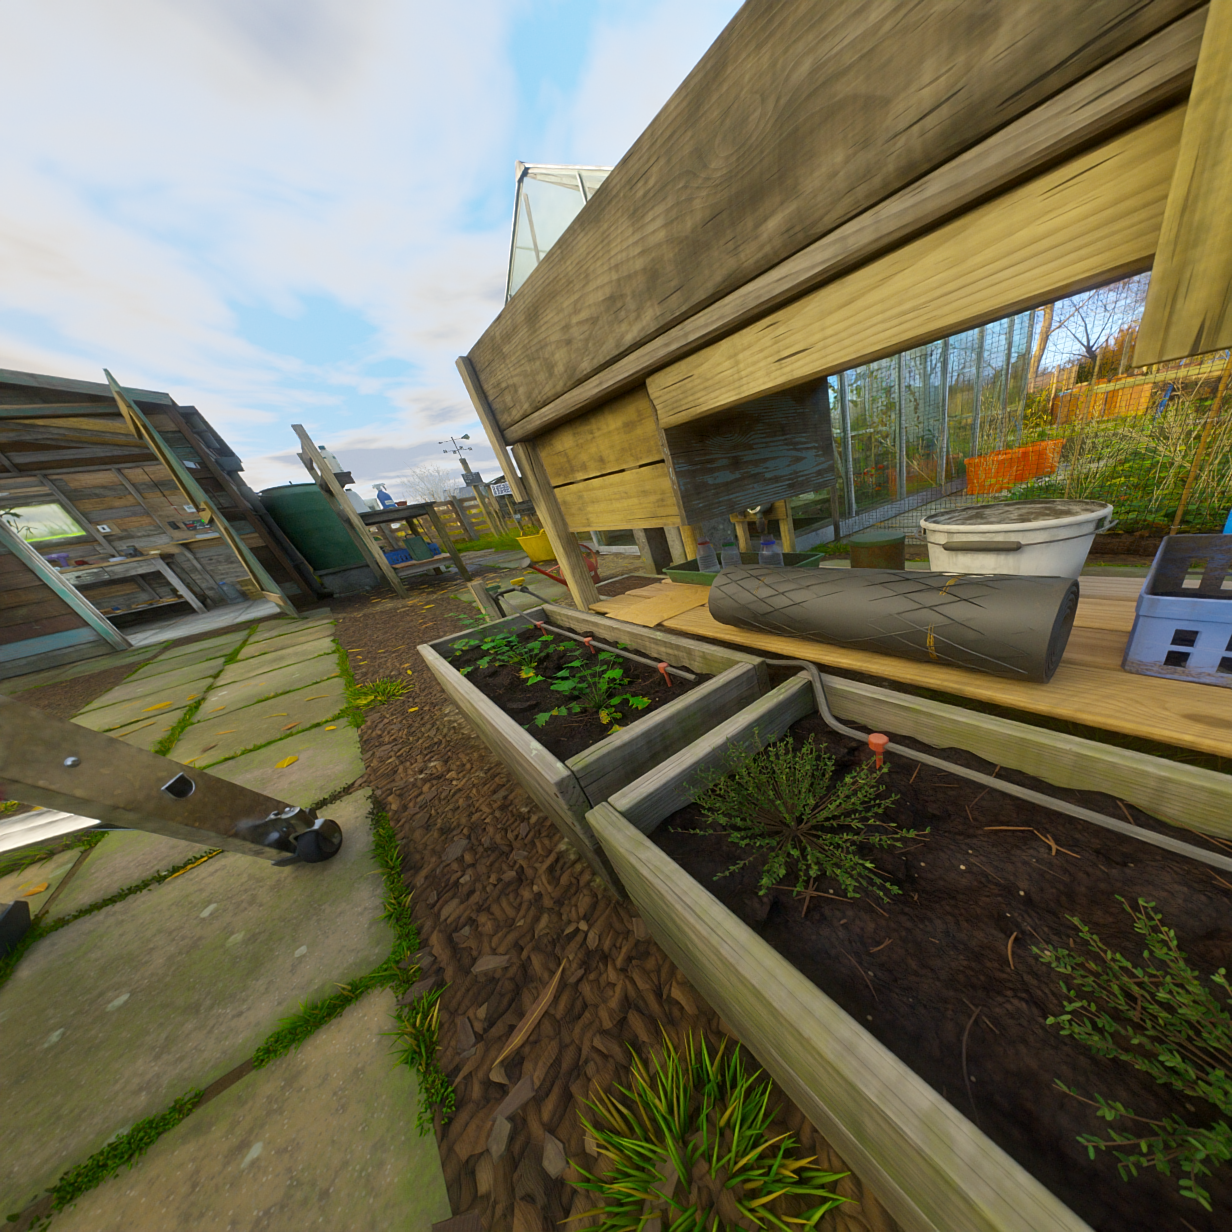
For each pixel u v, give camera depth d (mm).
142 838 802
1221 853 279
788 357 433
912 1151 165
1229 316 224
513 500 6504
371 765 912
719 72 343
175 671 2102
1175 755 563
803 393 835
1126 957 235
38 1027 486
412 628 2088
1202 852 253
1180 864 277
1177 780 293
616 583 2164
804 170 336
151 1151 363
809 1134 308
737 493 779
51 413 2637
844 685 481
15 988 540
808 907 295
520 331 710
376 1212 308
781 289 395
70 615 2859
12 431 3717
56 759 420
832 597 557
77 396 2692
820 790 357
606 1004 409
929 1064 209
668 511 739
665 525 765
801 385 826
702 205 402
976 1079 204
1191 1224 159
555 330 646
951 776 380
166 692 1759
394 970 475
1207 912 251
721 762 430
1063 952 220
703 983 351
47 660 2837
